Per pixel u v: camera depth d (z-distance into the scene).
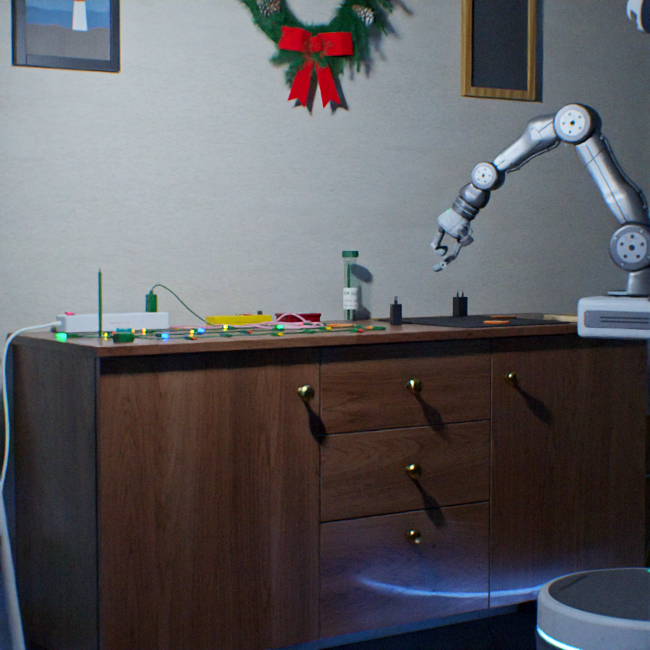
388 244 3.629
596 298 3.030
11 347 3.090
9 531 3.110
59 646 2.940
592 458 3.469
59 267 3.142
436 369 3.190
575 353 3.420
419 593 3.197
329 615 3.065
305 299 3.500
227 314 3.382
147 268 3.260
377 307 3.621
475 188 3.228
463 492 3.252
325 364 3.026
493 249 3.821
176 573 2.855
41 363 2.964
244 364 2.916
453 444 3.228
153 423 2.809
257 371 2.934
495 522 3.309
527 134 3.171
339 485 3.062
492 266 3.822
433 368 3.186
